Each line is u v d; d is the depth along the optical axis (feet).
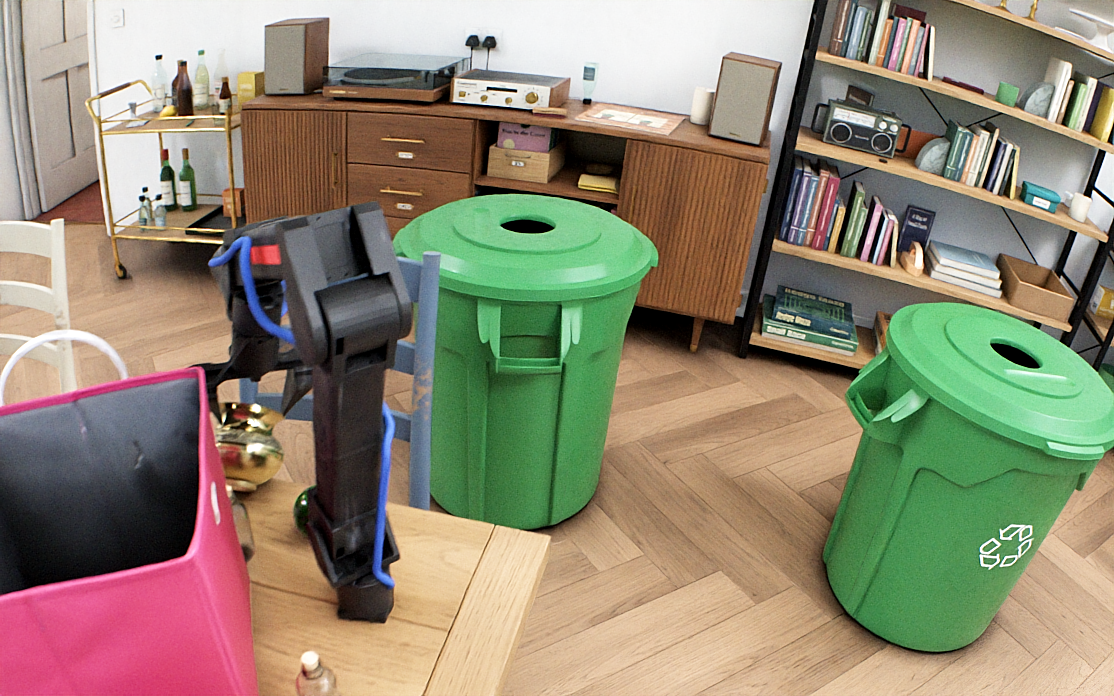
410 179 8.290
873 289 10.000
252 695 2.175
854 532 6.301
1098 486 8.869
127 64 8.751
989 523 5.368
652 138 7.720
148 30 8.397
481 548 3.099
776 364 9.682
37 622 1.530
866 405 5.754
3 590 2.099
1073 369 5.346
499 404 5.853
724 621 6.387
